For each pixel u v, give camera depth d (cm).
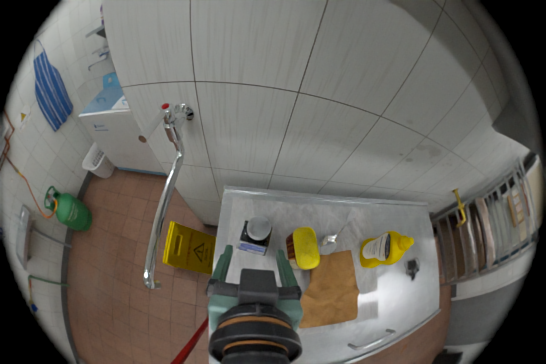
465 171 44.2
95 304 59.5
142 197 126.2
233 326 7.8
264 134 39.0
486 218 53.2
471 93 16.6
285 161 47.9
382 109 29.4
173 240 65.9
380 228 50.2
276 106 31.9
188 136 39.6
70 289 51.1
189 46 20.3
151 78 24.3
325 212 50.4
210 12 15.6
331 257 41.9
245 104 31.7
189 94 28.9
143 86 25.5
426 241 49.5
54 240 52.7
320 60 22.8
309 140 40.0
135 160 116.1
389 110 29.3
